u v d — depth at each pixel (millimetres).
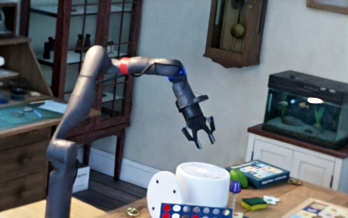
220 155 5205
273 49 4883
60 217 3117
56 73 4852
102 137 5380
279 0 4815
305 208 3352
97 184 5528
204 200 2992
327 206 3424
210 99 5189
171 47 5304
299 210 3320
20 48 4741
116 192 5422
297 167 4518
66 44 4822
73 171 3107
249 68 4995
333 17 4637
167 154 5444
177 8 5235
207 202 2996
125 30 5500
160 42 5349
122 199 5310
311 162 4465
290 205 3401
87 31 5482
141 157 5574
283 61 4856
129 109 5506
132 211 3113
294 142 4494
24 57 4733
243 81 5032
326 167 4418
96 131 5252
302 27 4755
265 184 3586
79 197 5257
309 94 4434
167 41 5316
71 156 3062
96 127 5251
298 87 4466
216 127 5192
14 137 4481
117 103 5628
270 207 3350
